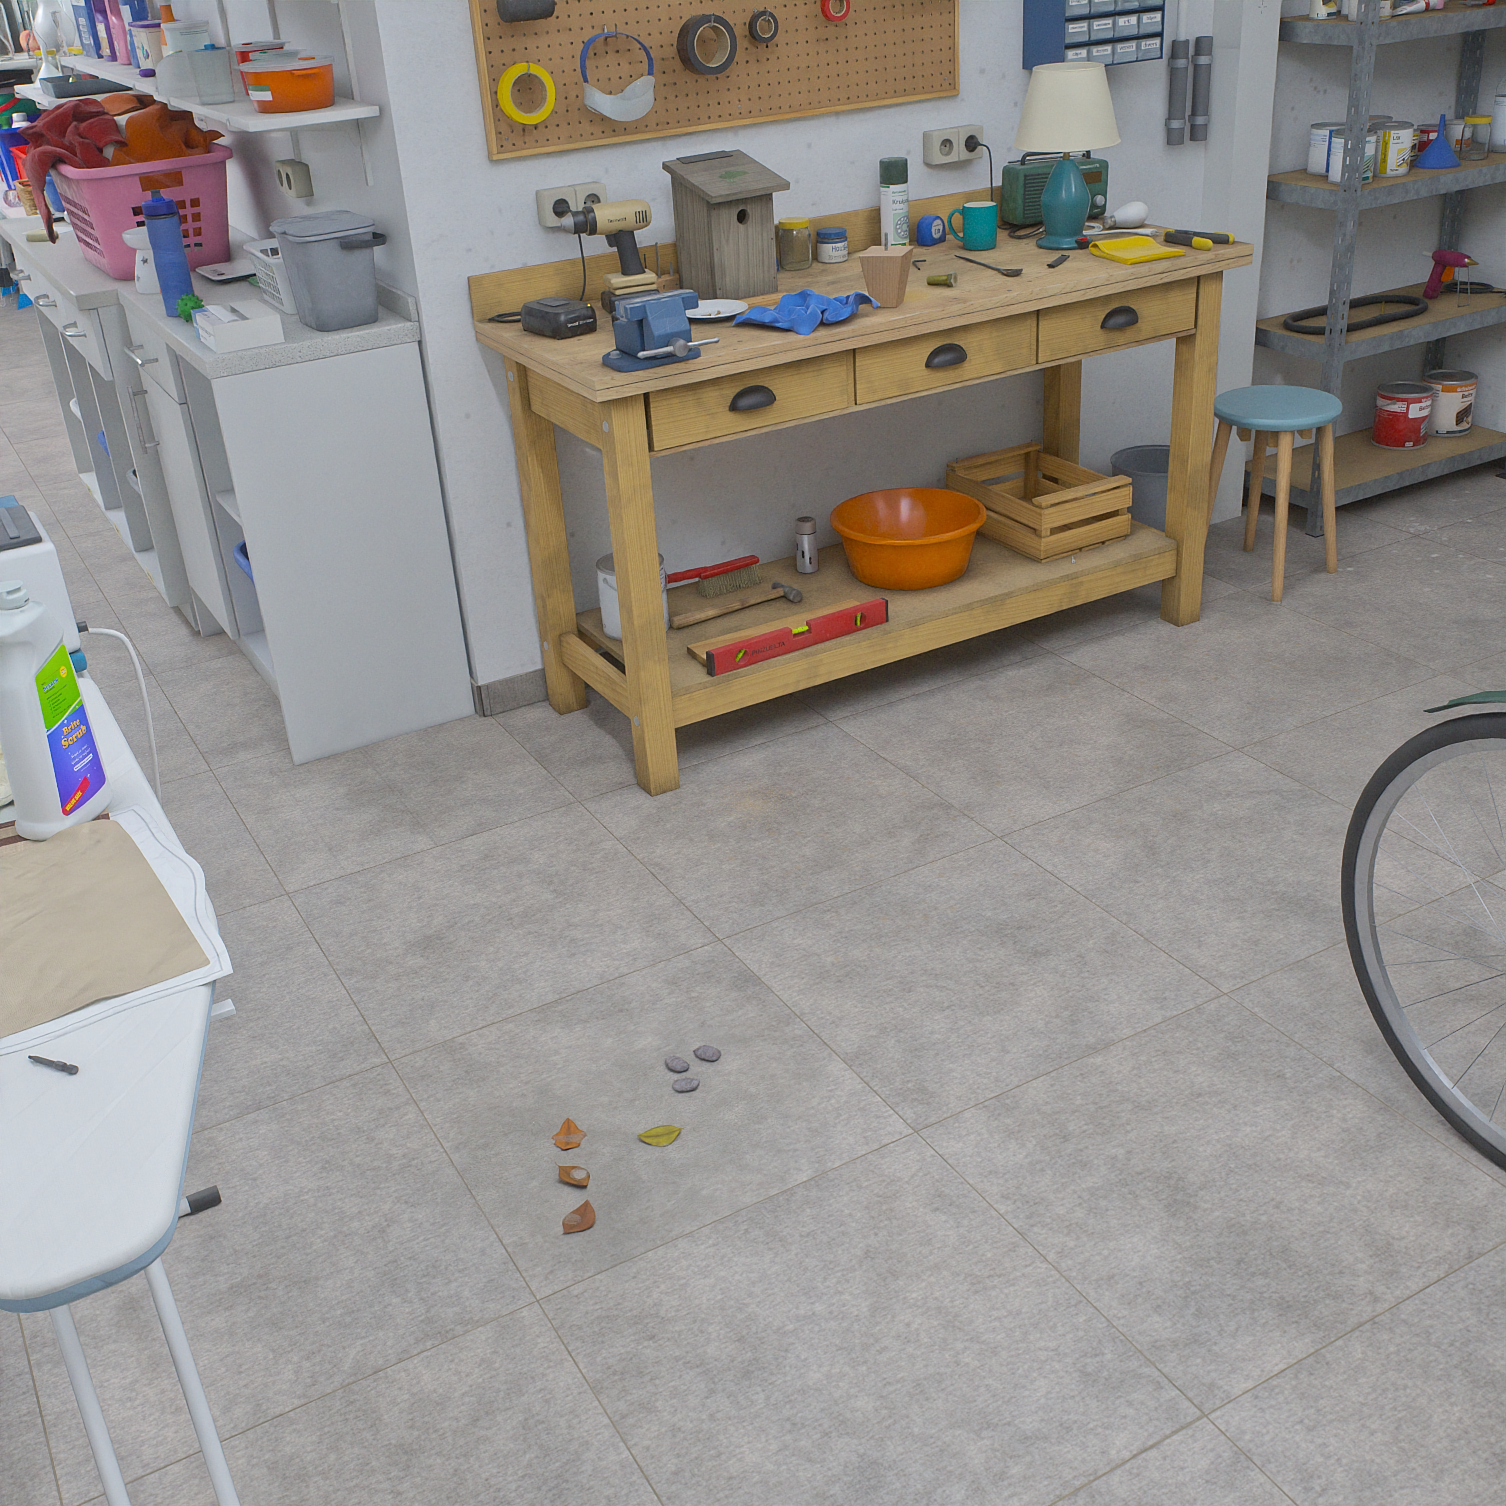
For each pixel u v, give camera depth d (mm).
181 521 4151
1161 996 2774
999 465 4213
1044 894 3067
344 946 3061
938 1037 2715
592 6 3350
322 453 3473
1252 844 3174
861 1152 2484
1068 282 3454
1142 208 3867
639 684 3363
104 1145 1251
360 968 2994
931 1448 2014
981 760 3536
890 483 4193
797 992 2847
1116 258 3588
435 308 3451
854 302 3276
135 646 4380
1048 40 3815
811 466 4057
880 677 3927
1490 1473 1935
